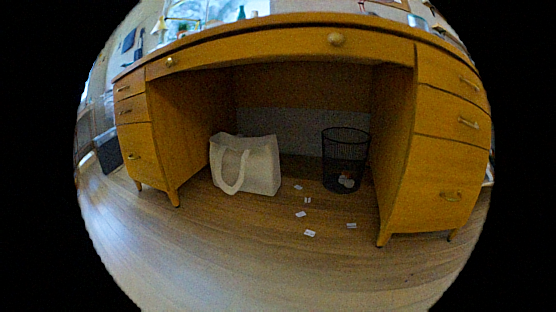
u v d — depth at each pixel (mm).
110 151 1176
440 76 325
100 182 1014
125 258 484
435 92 349
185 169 912
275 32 409
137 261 502
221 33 436
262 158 933
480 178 357
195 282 498
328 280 527
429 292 334
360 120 1226
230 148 938
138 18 1257
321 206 898
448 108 348
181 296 425
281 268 587
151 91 628
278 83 1180
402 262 530
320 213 852
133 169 841
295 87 1163
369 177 1113
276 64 1131
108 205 782
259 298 471
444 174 418
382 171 721
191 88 878
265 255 643
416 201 479
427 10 651
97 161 1418
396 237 656
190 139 932
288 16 374
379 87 828
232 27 417
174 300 397
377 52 364
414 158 435
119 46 1512
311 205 909
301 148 1418
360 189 1005
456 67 285
